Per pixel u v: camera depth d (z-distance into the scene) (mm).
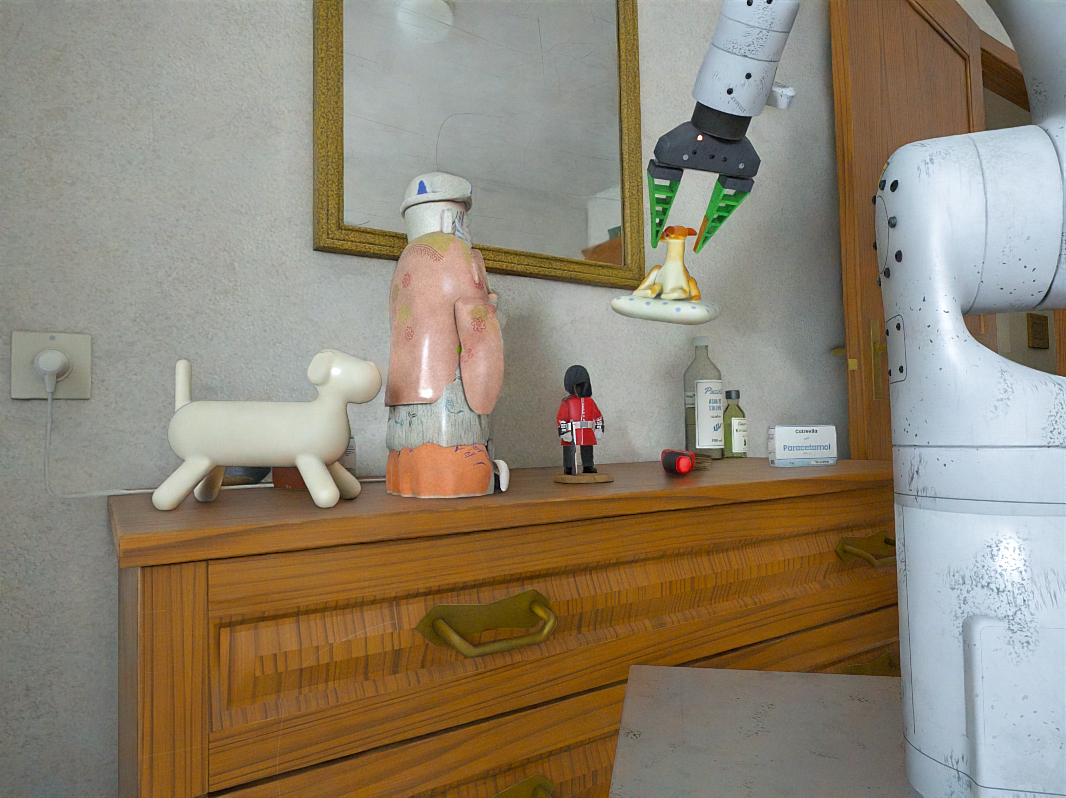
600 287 1267
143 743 447
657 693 469
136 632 468
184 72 902
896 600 931
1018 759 295
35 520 791
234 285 923
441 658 573
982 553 307
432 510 554
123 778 663
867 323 1395
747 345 1482
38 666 785
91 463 824
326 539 506
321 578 515
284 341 955
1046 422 299
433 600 572
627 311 823
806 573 836
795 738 397
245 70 944
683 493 705
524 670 607
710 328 1421
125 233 856
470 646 540
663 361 1344
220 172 920
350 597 527
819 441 1032
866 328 1391
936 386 318
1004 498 303
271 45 965
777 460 1016
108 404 837
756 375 1493
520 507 598
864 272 1398
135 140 867
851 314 1393
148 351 863
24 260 798
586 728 640
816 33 1683
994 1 336
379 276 1035
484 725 583
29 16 811
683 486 721
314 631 515
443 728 563
